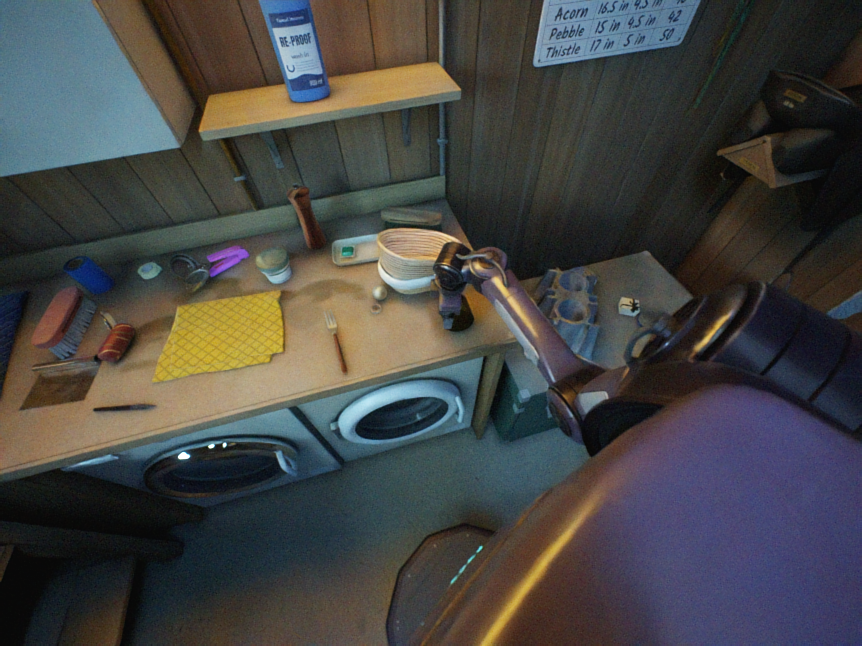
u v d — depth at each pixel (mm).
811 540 87
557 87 1082
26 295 1051
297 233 1177
